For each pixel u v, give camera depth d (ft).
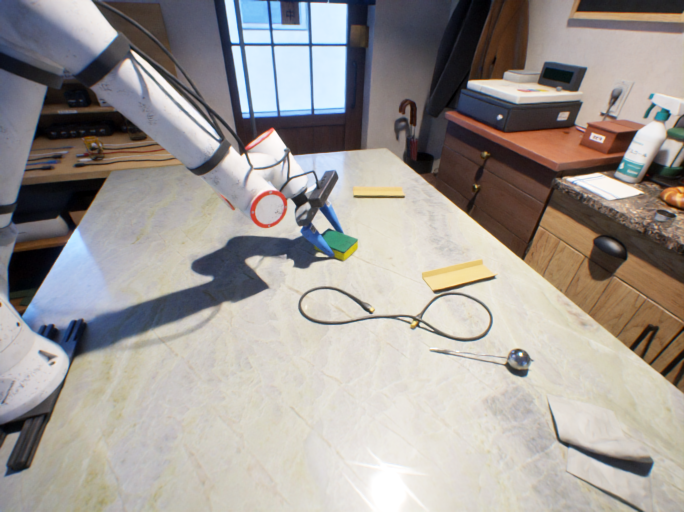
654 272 2.829
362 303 2.382
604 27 4.123
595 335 2.244
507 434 1.697
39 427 1.613
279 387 1.871
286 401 1.805
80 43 1.234
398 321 2.294
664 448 1.663
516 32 5.009
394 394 1.856
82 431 1.649
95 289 2.463
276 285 2.556
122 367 1.944
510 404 1.828
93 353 2.016
